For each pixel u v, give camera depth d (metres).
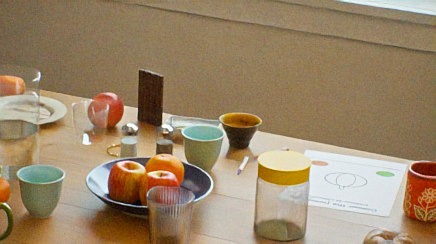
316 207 2.497
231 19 3.313
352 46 3.225
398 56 3.187
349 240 2.368
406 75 3.194
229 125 2.723
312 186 2.589
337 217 2.459
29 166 2.414
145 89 2.849
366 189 2.588
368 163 2.717
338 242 2.358
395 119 3.241
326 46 3.251
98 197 2.388
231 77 3.379
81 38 3.516
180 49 3.411
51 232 2.339
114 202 2.355
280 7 3.251
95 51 3.512
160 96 2.831
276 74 3.327
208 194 2.530
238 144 2.754
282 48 3.299
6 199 2.425
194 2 3.338
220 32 3.351
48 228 2.354
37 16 3.548
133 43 3.460
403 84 3.204
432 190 2.424
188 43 3.397
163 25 3.409
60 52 3.556
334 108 3.295
